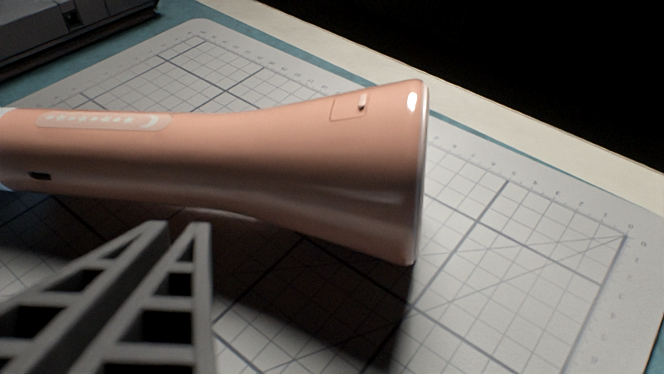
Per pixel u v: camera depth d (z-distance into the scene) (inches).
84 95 10.24
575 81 70.90
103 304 2.81
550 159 9.12
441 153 8.95
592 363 6.12
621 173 8.86
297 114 6.29
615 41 69.33
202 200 6.77
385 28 82.22
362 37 80.03
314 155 5.91
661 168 57.78
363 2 82.81
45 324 2.68
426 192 8.24
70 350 2.46
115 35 12.30
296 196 6.08
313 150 5.93
